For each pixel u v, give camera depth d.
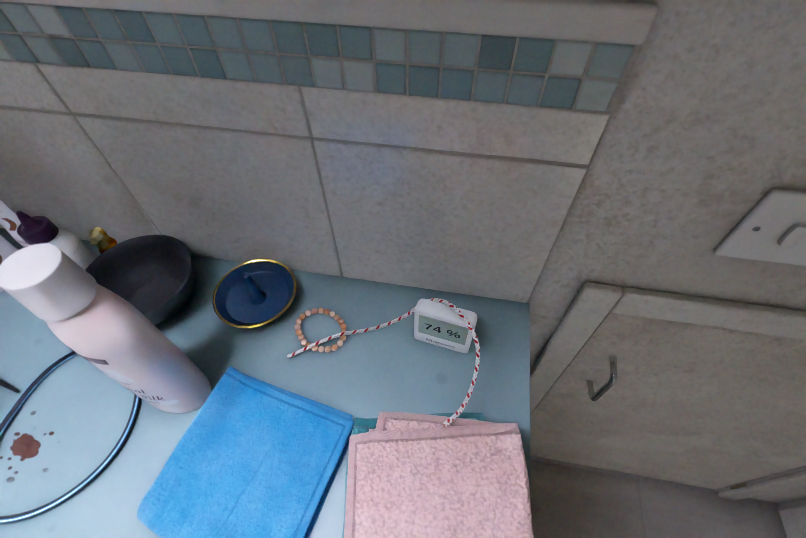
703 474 0.990
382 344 0.494
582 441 0.956
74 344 0.320
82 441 0.431
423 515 0.335
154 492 0.382
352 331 0.497
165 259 0.547
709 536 1.023
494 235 0.440
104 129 0.419
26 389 0.459
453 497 0.342
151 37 0.329
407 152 0.374
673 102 0.303
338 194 0.433
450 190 0.401
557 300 0.527
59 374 0.476
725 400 0.667
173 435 0.434
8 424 0.443
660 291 0.475
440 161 0.375
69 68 0.367
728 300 0.468
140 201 0.505
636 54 0.276
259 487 0.396
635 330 0.553
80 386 0.467
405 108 0.338
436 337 0.474
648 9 0.252
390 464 0.358
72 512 0.392
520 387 0.460
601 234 0.422
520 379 0.466
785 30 0.256
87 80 0.373
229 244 0.546
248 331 0.507
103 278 0.513
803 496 0.980
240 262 0.573
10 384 0.470
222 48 0.326
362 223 0.463
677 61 0.281
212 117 0.382
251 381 0.457
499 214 0.414
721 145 0.323
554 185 0.373
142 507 0.375
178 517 0.374
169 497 0.383
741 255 0.401
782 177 0.335
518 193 0.388
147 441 0.430
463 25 0.278
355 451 0.370
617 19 0.259
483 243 0.453
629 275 0.464
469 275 0.505
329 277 0.555
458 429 0.374
